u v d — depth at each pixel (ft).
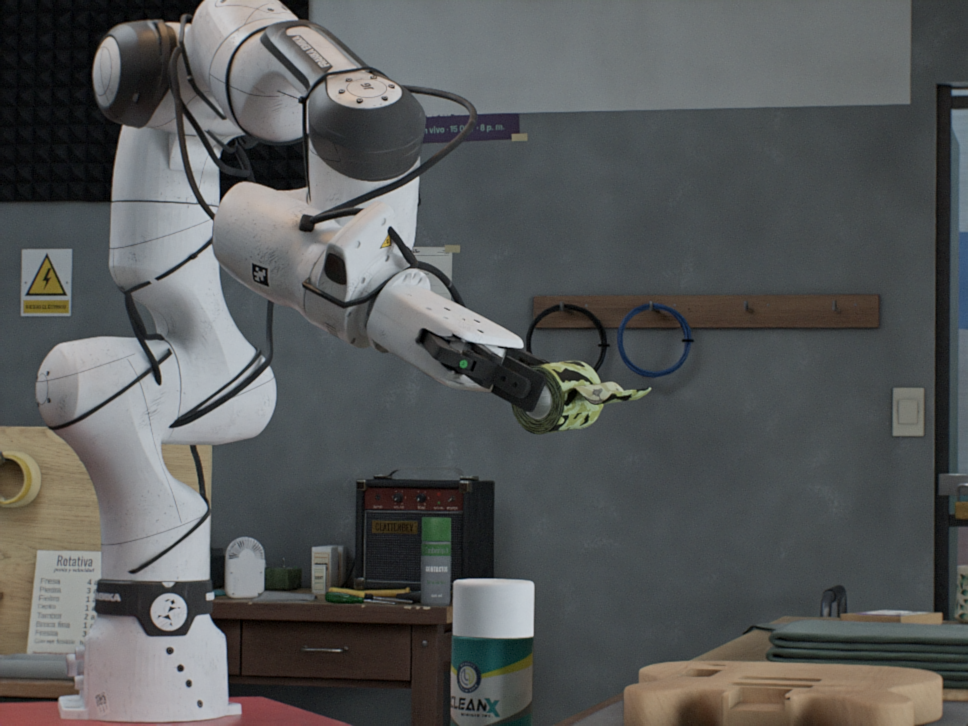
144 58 7.936
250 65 7.481
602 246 20.271
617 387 6.513
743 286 19.982
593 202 20.304
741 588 19.888
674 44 20.192
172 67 7.781
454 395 20.518
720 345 20.007
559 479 20.279
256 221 6.917
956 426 23.039
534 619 20.282
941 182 19.786
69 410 8.172
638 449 20.133
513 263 20.444
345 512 20.702
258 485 20.894
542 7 20.469
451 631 19.114
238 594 19.023
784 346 19.883
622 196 20.248
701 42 20.140
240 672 18.811
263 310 20.945
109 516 8.324
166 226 8.288
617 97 20.288
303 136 7.050
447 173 20.609
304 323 20.854
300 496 20.801
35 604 14.767
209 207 7.588
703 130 20.110
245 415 8.471
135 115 8.025
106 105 8.061
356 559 19.865
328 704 20.670
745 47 20.052
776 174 19.954
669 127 20.178
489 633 6.062
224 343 8.403
